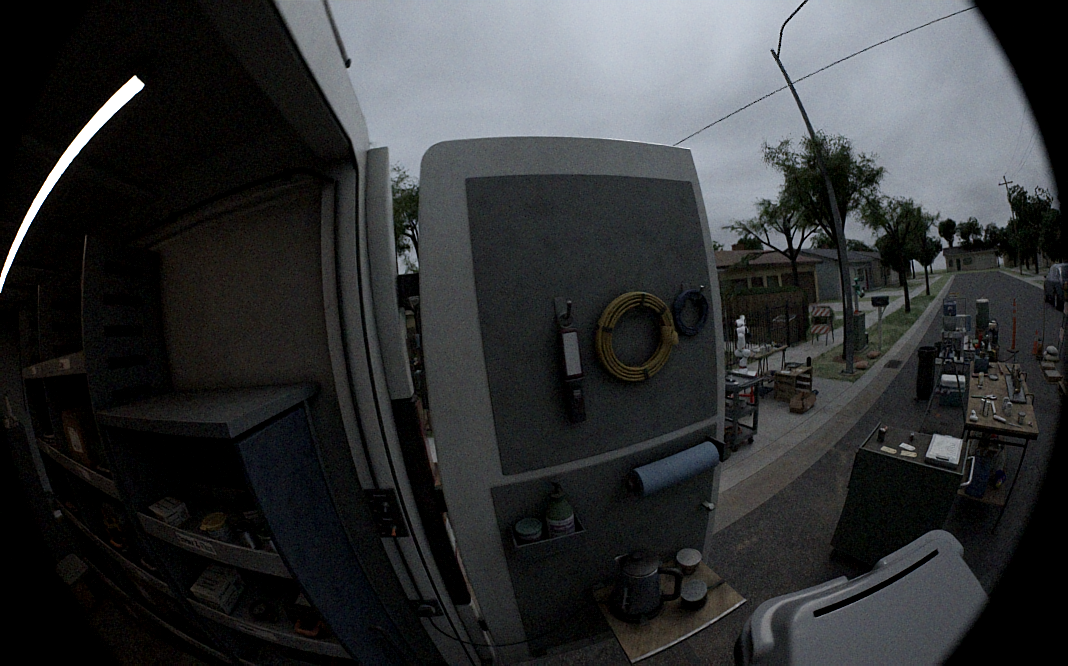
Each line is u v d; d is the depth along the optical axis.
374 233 0.706
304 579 0.331
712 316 0.875
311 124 0.436
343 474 0.668
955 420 1.022
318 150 0.530
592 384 0.791
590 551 0.791
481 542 0.730
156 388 0.447
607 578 0.804
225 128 0.402
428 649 0.684
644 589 0.608
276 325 0.617
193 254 0.536
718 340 0.885
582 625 0.788
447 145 0.727
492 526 0.738
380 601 0.567
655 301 0.778
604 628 0.807
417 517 0.725
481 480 0.735
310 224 0.624
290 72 0.288
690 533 0.871
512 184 0.756
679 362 0.847
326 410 0.655
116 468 0.208
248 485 0.312
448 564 0.767
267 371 0.615
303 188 0.611
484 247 0.741
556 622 0.768
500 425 0.743
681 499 0.856
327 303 0.596
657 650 0.464
